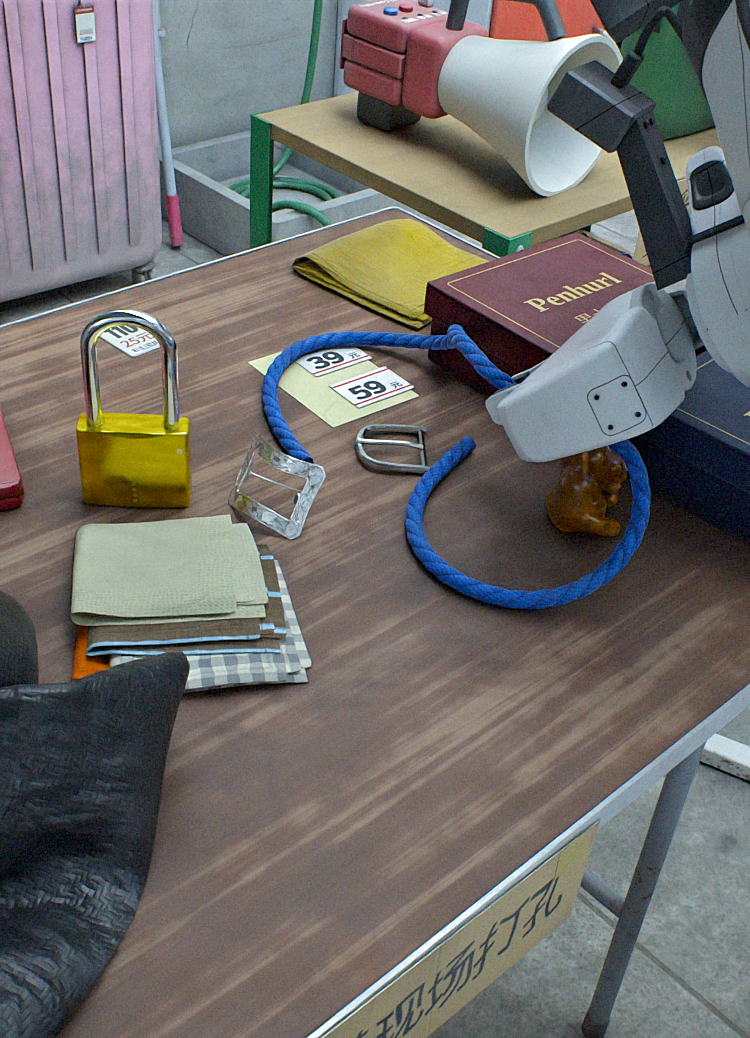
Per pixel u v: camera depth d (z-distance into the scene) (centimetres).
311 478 70.4
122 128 221.3
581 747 59.9
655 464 76.4
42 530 69.9
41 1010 45.1
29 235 219.9
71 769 49.6
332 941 50.3
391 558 70.4
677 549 73.1
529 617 67.2
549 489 77.0
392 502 74.7
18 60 201.6
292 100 287.1
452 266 99.6
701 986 130.6
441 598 67.9
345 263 97.5
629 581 70.4
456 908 52.0
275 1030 47.0
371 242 99.9
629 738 60.6
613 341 59.6
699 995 129.9
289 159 290.5
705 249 61.9
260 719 59.7
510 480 77.5
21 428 77.9
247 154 281.5
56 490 73.0
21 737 48.5
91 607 61.9
